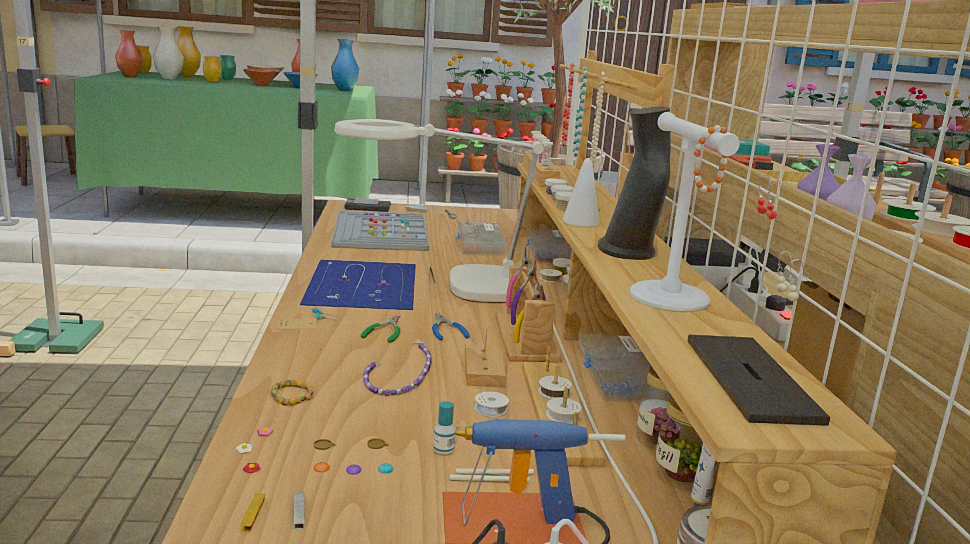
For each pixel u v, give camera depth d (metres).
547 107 5.476
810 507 0.729
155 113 4.158
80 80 4.085
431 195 5.519
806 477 0.718
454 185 5.910
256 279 3.929
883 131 4.860
